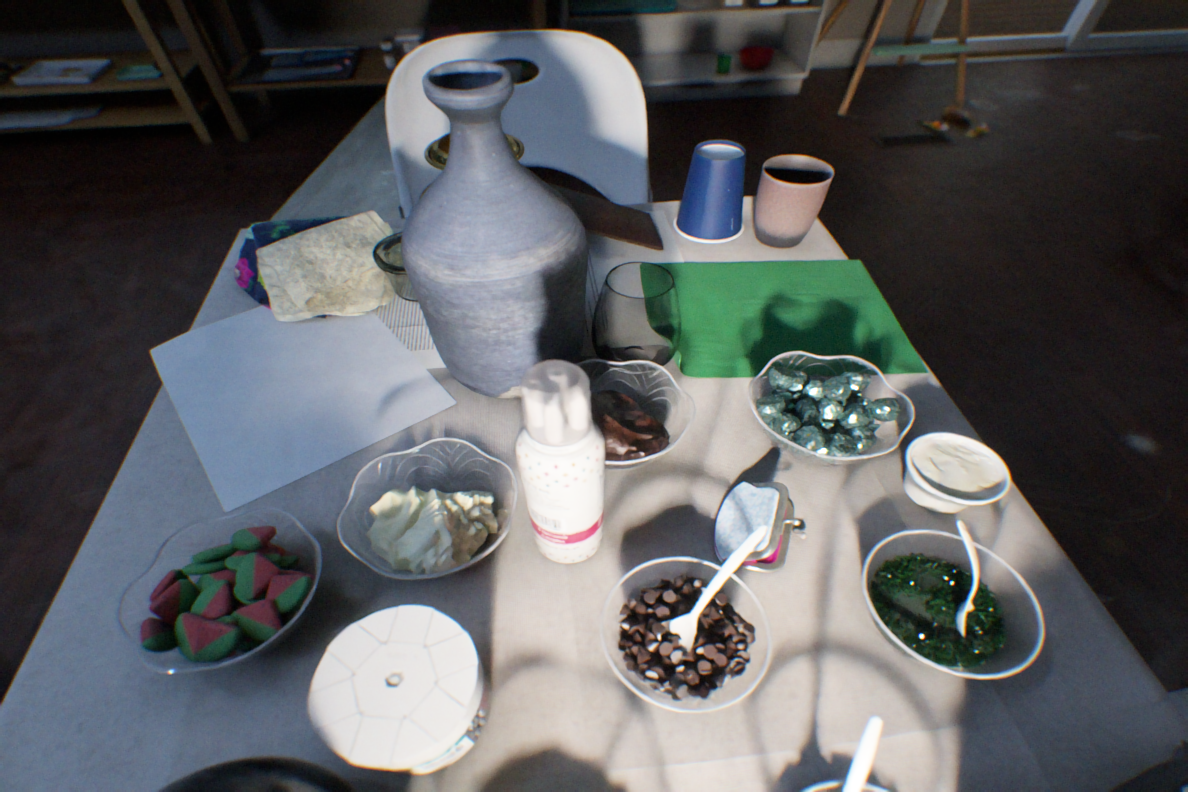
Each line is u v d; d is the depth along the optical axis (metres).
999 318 1.751
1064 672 0.408
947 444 0.502
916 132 2.607
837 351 0.627
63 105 2.641
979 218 2.124
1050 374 1.592
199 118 2.528
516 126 1.143
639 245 0.741
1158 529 1.274
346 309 0.666
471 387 0.581
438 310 0.493
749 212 0.820
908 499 0.503
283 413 0.577
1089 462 1.395
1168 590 1.182
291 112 2.836
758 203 0.729
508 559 0.470
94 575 0.465
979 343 1.678
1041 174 2.337
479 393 0.589
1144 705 0.393
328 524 0.494
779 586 0.452
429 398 0.589
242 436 0.558
